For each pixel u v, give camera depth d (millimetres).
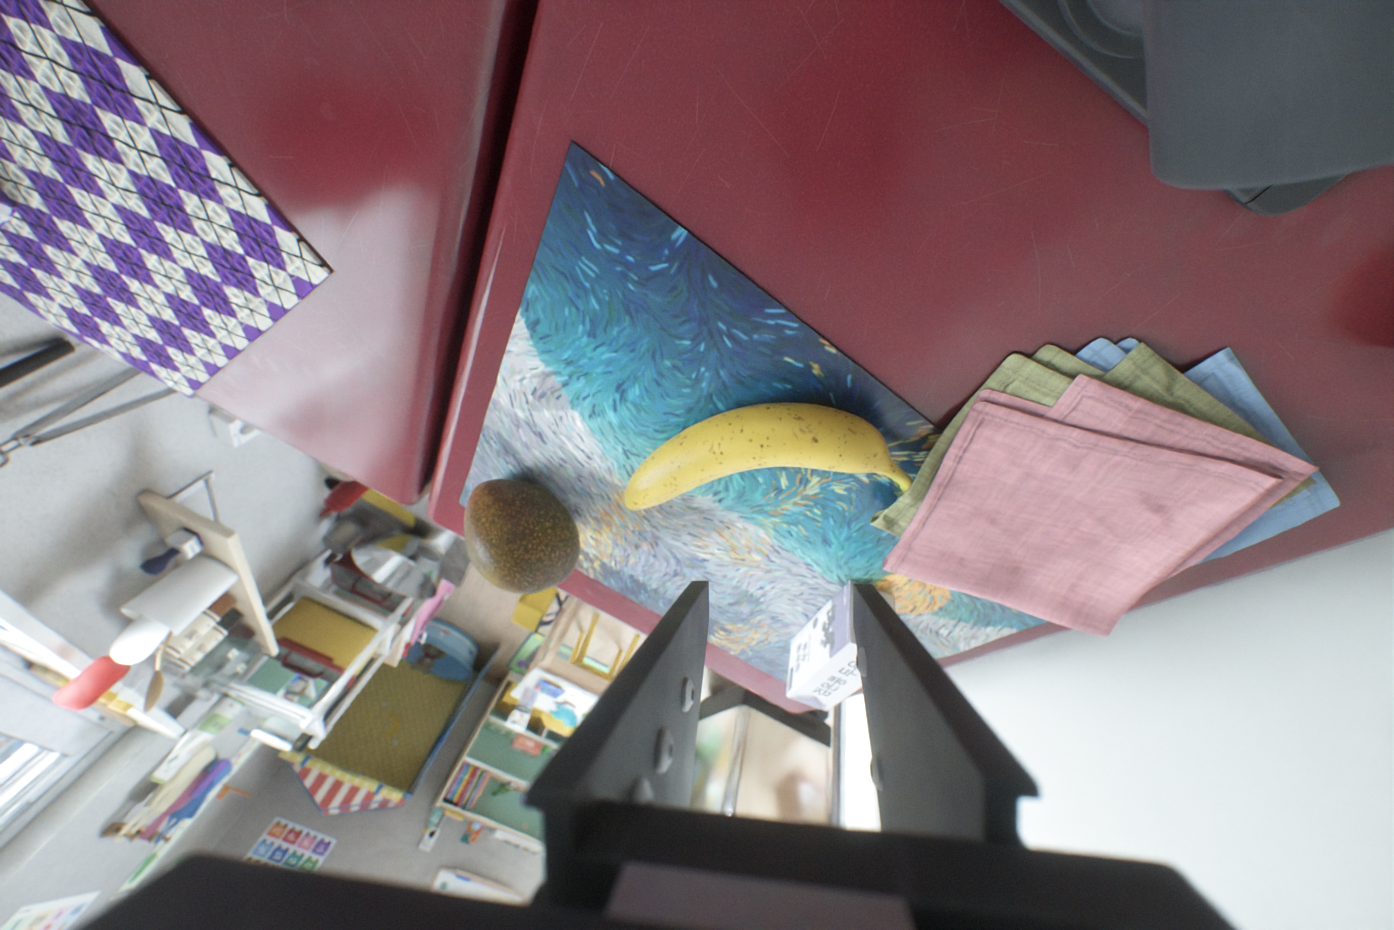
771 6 153
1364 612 279
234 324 307
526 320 255
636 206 202
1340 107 55
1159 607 368
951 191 174
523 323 256
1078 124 154
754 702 2350
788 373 239
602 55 171
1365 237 157
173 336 330
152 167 243
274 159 228
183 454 824
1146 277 178
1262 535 226
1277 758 277
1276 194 147
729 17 157
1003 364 210
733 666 476
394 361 300
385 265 253
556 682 1986
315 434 374
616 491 332
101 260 296
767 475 289
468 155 208
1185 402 197
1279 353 184
